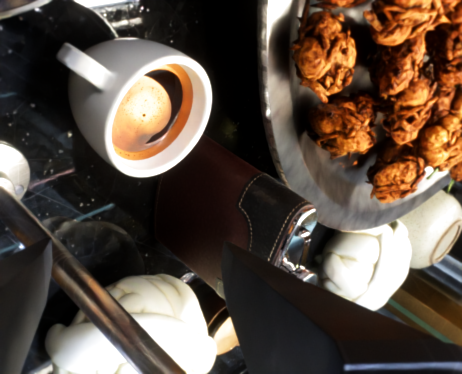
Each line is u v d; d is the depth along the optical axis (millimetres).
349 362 99
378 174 466
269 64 306
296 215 310
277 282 137
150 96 280
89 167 335
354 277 595
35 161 305
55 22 272
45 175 315
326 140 364
